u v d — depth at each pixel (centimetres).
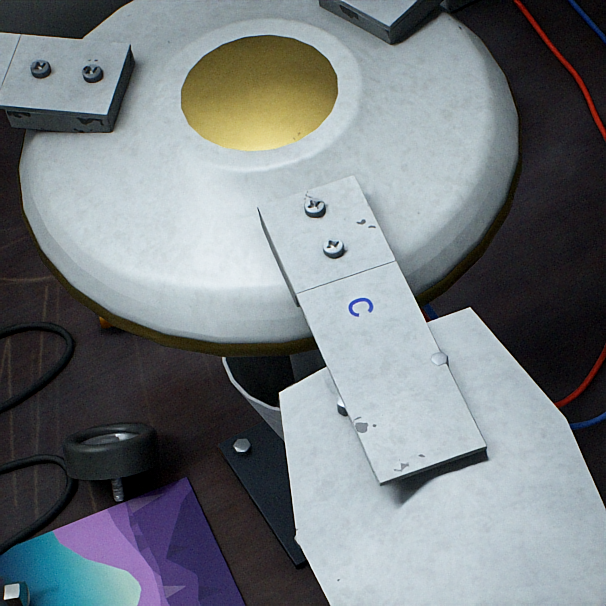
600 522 69.3
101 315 81.3
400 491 71.3
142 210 80.8
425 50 85.3
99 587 107.4
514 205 122.0
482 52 86.3
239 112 81.9
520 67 129.1
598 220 120.7
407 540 70.2
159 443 113.2
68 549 109.0
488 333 74.7
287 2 87.5
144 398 115.3
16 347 118.4
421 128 82.4
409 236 79.3
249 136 81.1
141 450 107.8
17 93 83.6
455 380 73.5
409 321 74.5
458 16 132.5
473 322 75.0
